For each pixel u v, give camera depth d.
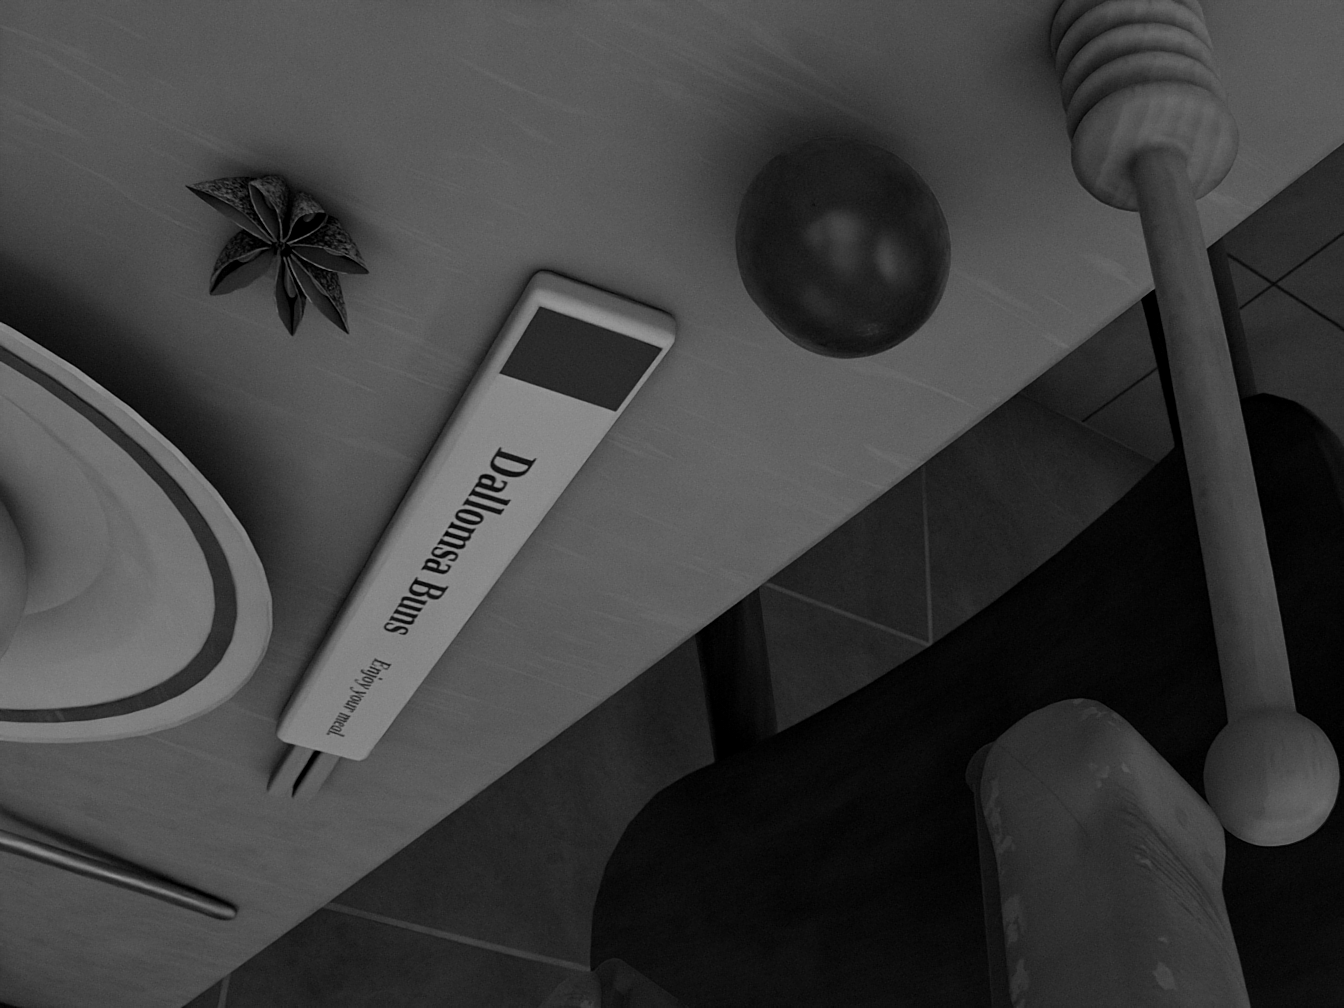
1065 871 0.092
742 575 0.303
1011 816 0.098
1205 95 0.162
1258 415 0.427
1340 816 0.375
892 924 0.565
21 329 0.250
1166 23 0.172
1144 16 0.172
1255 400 0.429
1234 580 0.135
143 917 0.535
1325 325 1.293
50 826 0.461
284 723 0.363
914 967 0.549
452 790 0.406
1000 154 0.205
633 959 0.688
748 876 0.646
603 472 0.275
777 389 0.252
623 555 0.299
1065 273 0.224
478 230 0.224
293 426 0.269
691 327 0.240
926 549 1.226
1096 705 0.101
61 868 0.462
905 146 0.205
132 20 0.192
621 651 0.333
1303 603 0.399
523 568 0.306
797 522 0.285
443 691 0.355
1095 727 0.099
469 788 0.404
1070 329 0.234
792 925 0.615
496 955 0.858
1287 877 0.393
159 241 0.229
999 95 0.196
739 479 0.275
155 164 0.215
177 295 0.240
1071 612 0.509
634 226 0.222
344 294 0.238
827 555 1.161
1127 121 0.165
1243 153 0.200
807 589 1.132
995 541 1.280
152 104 0.205
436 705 0.362
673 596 0.311
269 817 0.435
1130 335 1.327
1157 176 0.164
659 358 0.237
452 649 0.337
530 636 0.330
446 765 0.392
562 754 0.948
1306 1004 0.377
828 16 0.187
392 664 0.330
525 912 0.881
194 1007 0.750
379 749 0.387
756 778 0.660
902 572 1.198
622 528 0.291
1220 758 0.125
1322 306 1.272
